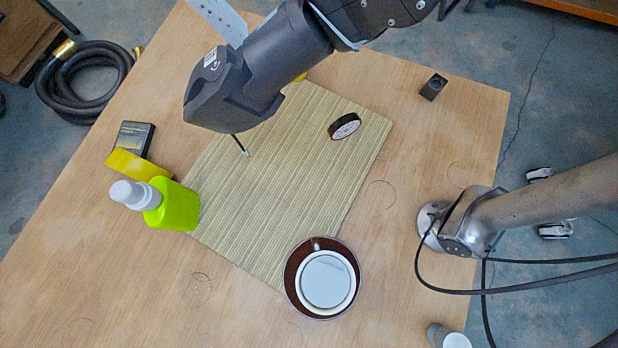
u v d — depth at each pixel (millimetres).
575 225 1291
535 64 1554
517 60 1562
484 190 395
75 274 487
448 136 560
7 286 482
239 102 295
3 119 1473
